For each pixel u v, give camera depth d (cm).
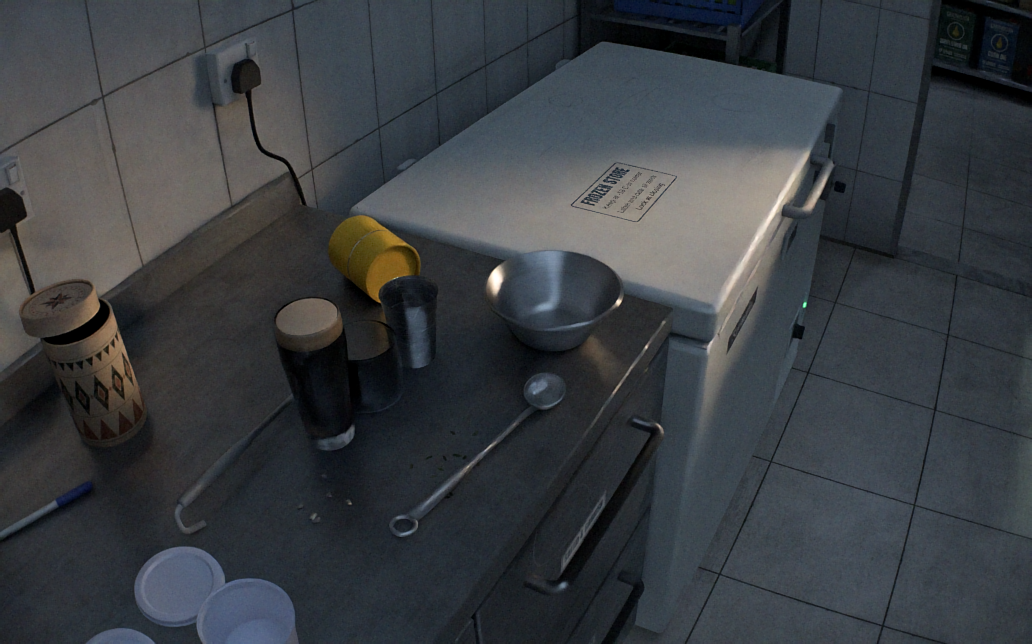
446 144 164.2
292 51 134.6
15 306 97.4
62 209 101.2
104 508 86.0
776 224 146.6
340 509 88.0
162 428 97.5
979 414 224.2
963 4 445.9
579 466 100.0
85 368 87.6
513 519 87.3
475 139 165.9
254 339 112.5
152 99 110.7
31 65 89.7
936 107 422.8
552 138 166.0
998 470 205.4
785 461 212.8
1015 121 414.7
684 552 156.5
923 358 246.2
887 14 250.5
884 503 198.9
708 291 122.4
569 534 103.0
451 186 149.5
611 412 104.5
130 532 83.4
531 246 132.7
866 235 295.7
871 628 168.4
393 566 81.9
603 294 113.5
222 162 127.7
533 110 178.0
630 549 136.3
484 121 173.4
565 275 117.3
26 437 94.6
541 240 134.1
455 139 166.1
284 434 97.4
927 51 249.9
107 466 91.5
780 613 173.9
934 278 283.1
